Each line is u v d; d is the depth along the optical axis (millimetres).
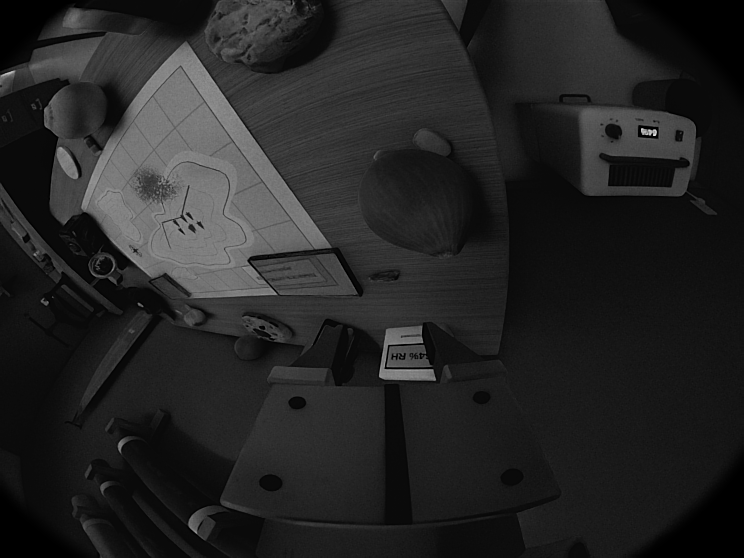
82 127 112
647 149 241
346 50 95
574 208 597
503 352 375
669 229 370
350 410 75
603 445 174
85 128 116
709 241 265
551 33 289
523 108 526
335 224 223
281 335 449
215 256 316
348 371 346
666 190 279
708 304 200
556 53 353
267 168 185
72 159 196
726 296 172
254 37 73
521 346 369
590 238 485
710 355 146
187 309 569
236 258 306
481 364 98
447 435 60
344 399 80
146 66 98
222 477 305
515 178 838
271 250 275
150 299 520
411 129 136
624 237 435
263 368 526
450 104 115
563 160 427
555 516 119
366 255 247
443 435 60
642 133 222
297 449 58
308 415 73
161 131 161
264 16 60
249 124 152
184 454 361
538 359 336
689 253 293
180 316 659
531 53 394
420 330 327
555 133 405
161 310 572
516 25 314
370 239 228
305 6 59
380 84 113
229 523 156
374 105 127
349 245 241
